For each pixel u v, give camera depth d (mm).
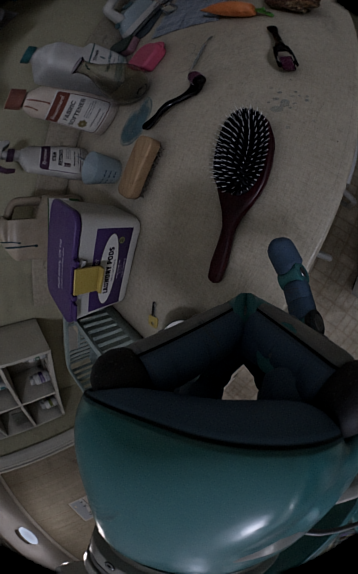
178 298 308
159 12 183
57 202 272
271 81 148
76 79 251
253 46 135
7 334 556
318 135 141
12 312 591
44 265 603
